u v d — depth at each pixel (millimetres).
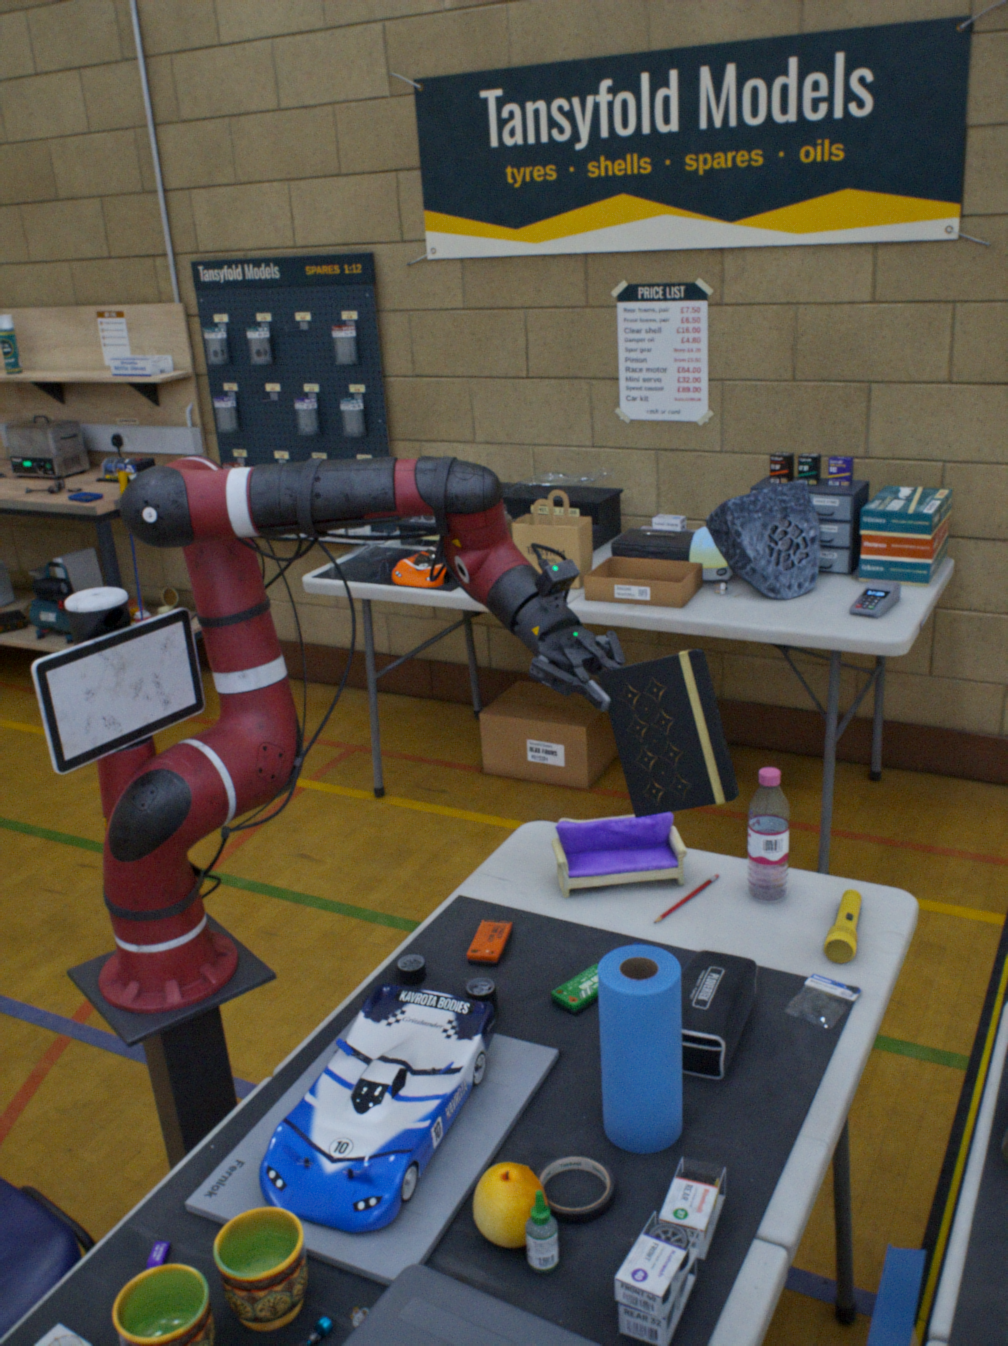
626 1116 1394
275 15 4001
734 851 3494
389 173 4018
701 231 3605
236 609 1736
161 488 1527
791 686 4004
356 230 4149
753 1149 1406
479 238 3942
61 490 4623
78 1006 2986
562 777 3940
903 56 3194
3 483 4828
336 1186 1330
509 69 3697
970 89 3157
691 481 3911
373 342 4246
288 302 4351
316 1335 1192
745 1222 1306
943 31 3130
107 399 4930
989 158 3194
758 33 3345
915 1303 861
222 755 1708
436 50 3790
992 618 3620
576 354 3938
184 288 4577
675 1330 1186
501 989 1723
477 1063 1523
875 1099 2516
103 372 4823
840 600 3228
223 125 4244
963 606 3649
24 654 5500
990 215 3244
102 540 4427
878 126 3283
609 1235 1302
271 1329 1214
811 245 3482
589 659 1520
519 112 3731
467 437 4238
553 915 1900
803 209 3449
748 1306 1211
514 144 3775
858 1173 2330
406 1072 1459
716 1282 1236
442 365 4182
